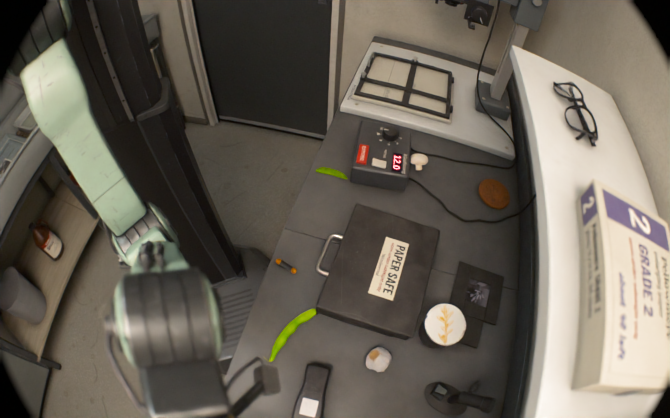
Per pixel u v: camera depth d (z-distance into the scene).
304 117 1.948
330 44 1.445
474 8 0.708
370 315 0.621
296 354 0.636
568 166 0.315
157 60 1.587
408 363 0.635
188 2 1.331
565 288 0.238
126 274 0.187
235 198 1.827
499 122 1.002
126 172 0.658
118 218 0.402
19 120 1.006
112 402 1.169
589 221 0.249
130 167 0.653
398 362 0.636
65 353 1.245
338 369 0.624
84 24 0.344
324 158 0.899
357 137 0.863
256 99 1.914
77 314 1.379
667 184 0.278
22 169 0.846
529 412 0.194
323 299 0.633
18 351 0.860
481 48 1.195
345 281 0.654
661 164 0.294
